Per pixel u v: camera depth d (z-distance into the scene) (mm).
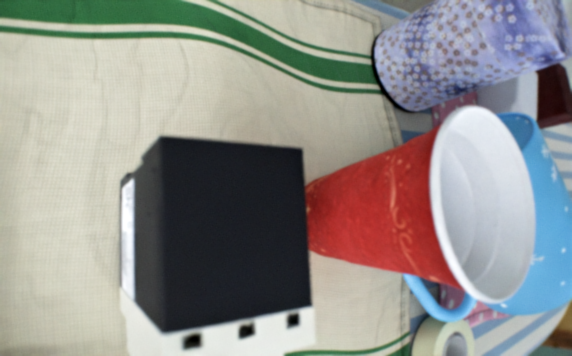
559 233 200
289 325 102
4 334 128
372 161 160
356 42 266
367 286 233
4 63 142
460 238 169
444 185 180
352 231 157
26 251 137
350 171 171
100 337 147
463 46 208
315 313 208
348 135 246
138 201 112
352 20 266
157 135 175
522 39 183
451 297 280
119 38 172
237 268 92
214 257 89
